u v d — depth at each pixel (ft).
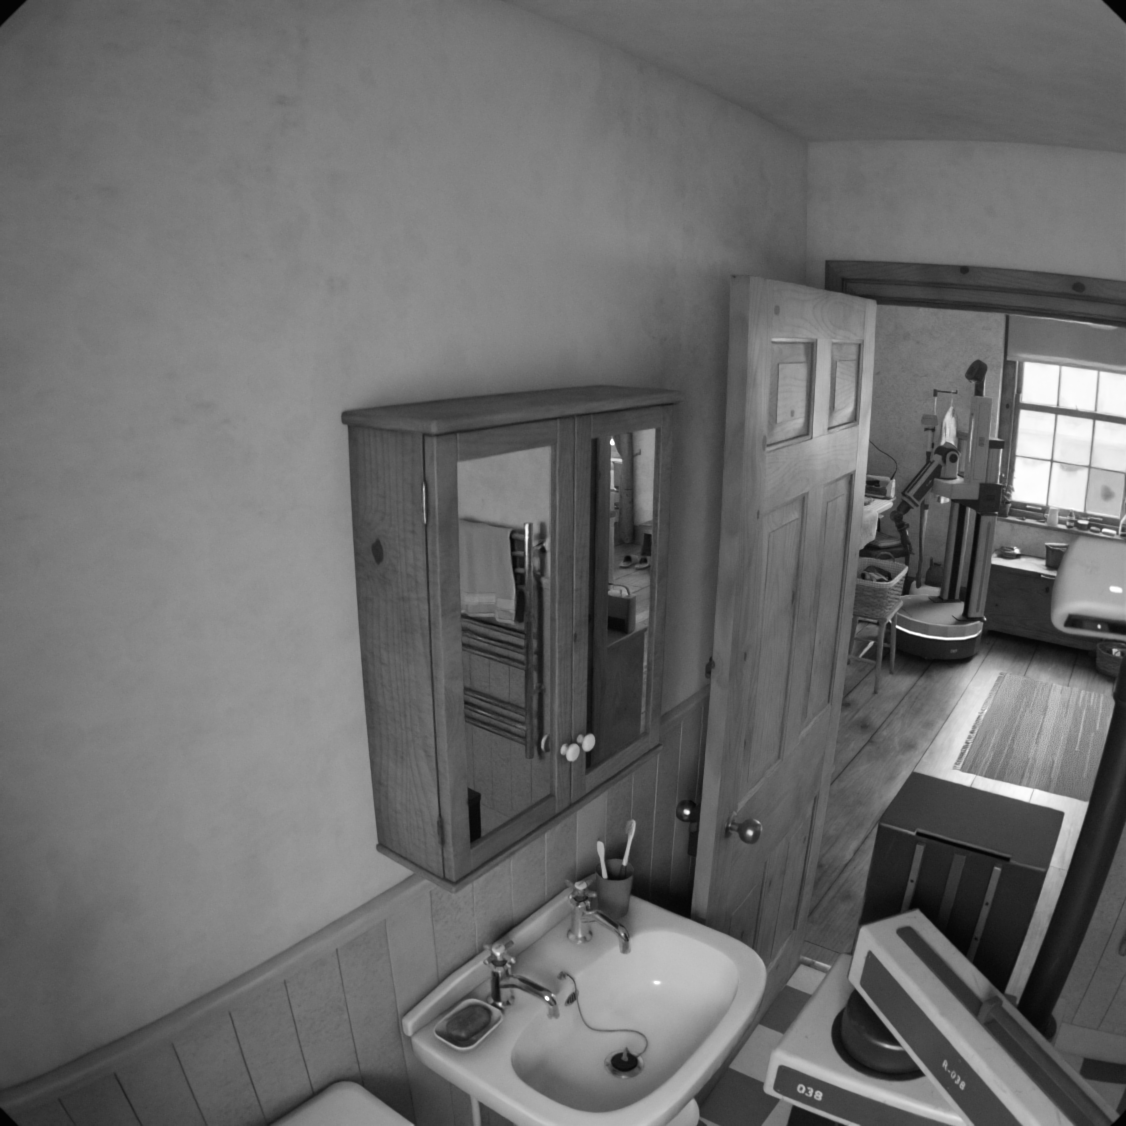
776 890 6.753
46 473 2.419
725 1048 4.091
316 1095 3.693
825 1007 3.307
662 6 3.563
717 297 5.599
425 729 3.487
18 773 2.461
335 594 3.488
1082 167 5.122
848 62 4.178
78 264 2.355
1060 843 9.913
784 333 4.807
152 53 2.334
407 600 3.375
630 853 5.899
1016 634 17.053
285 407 3.128
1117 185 4.987
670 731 6.030
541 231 4.090
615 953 4.920
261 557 3.163
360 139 3.127
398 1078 4.250
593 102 4.211
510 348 4.073
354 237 3.218
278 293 2.998
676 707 6.083
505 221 3.876
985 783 11.579
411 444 3.170
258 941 3.407
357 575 3.544
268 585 3.210
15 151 2.062
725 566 4.763
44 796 2.549
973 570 15.815
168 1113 3.002
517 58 3.704
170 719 2.940
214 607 3.028
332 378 3.278
